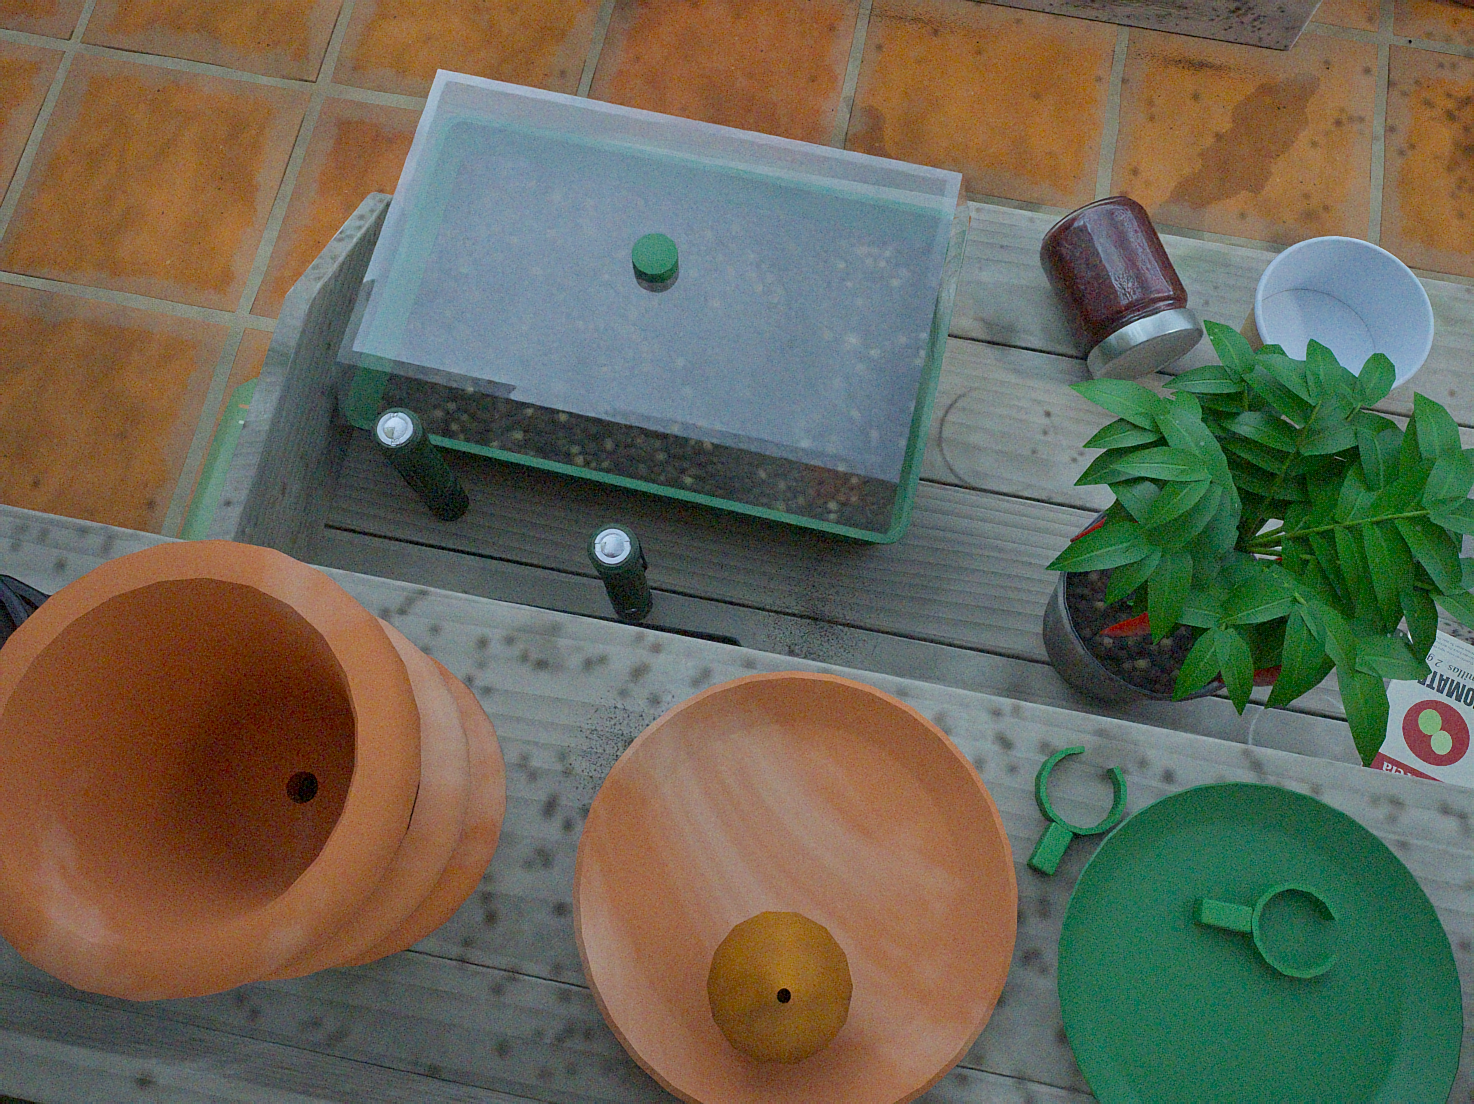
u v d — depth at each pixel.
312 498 0.779
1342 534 0.533
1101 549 0.521
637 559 0.672
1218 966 0.383
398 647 0.289
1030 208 1.868
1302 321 0.838
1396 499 0.514
